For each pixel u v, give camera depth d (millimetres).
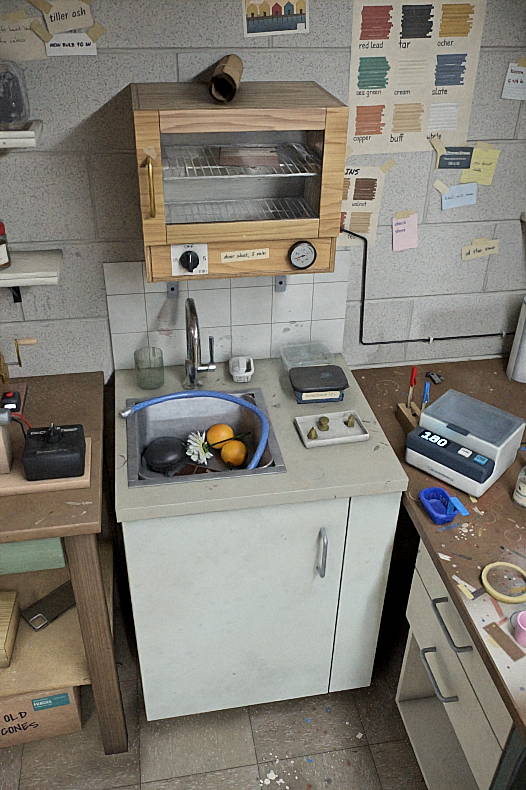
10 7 1370
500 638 1231
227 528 1508
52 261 1582
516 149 1717
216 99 1303
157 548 1504
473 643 1330
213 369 1760
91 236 1646
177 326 1806
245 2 1437
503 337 2022
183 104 1302
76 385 1778
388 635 2190
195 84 1475
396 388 1906
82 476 1449
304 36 1493
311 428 1638
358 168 1670
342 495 1488
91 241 1655
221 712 1963
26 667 1711
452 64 1578
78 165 1554
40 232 1620
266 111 1288
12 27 1388
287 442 1595
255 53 1494
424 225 1788
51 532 1361
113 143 1542
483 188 1758
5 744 1858
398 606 2286
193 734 1908
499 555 1397
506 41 1573
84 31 1415
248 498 1445
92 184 1584
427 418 1588
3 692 1655
